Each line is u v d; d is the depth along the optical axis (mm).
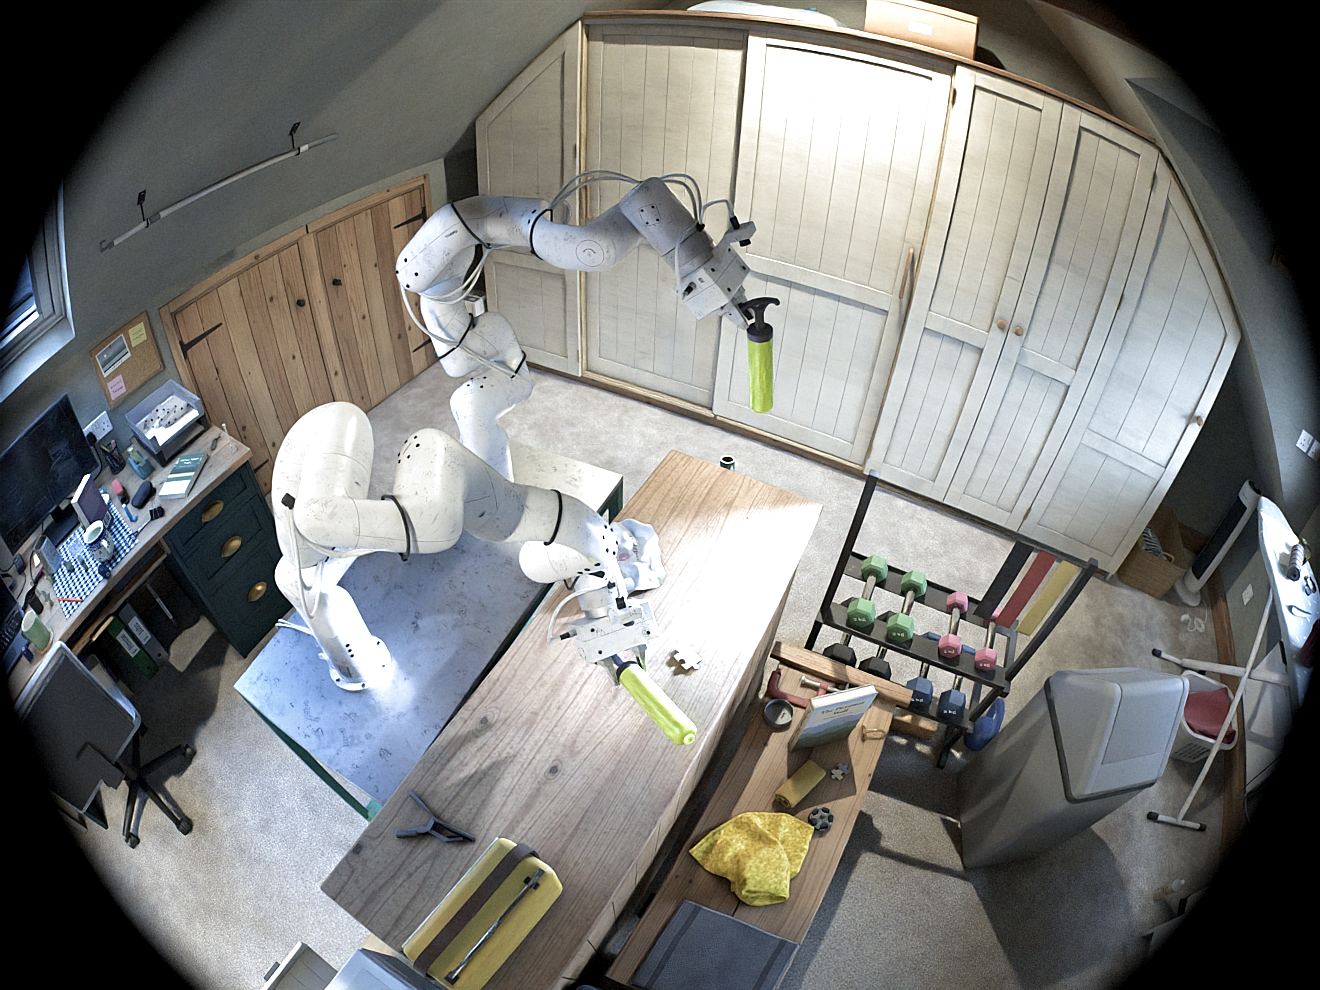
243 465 1724
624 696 1001
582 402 3182
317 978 716
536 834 812
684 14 1780
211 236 1656
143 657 1720
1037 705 1359
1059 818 1171
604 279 2845
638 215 805
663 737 948
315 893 1346
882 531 2596
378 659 1022
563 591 1156
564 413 3107
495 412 1164
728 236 801
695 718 976
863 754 1380
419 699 995
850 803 1284
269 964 1109
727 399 2910
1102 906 1278
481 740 921
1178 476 2413
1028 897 1381
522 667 1030
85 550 1305
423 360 3321
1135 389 1838
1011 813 1333
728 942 1034
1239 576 2029
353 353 2808
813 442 2824
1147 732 1040
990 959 1240
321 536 602
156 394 1746
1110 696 1051
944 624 2233
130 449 1548
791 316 2496
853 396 2586
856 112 1818
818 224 2184
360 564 1207
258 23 826
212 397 2092
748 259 2415
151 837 1292
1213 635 2103
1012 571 1317
